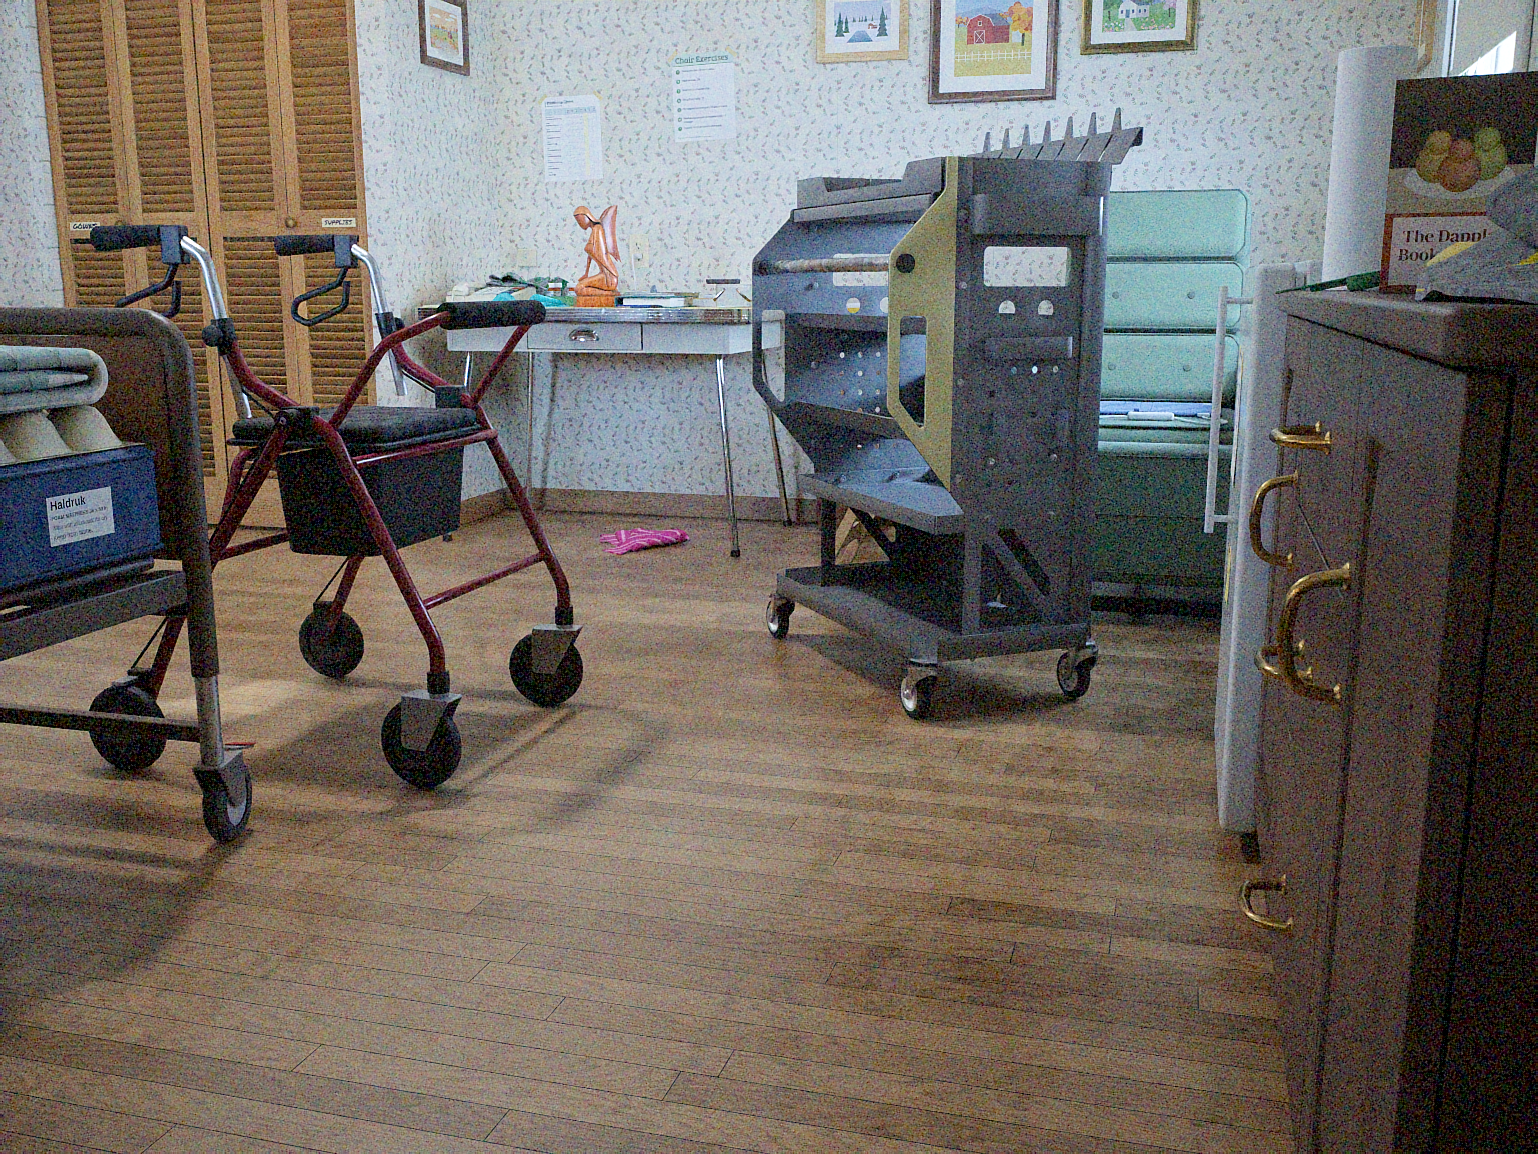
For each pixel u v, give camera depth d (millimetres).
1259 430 1926
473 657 3165
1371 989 816
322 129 4463
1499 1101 691
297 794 2317
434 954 1763
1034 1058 1525
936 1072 1498
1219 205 3898
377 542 2272
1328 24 4213
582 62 4866
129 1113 1426
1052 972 1715
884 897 1925
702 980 1697
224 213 4607
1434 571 686
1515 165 1163
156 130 4639
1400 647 783
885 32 4562
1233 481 2250
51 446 1774
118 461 1856
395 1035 1573
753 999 1651
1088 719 2709
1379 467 949
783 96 4699
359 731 2643
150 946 1786
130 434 1985
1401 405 822
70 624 1784
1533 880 667
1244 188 4363
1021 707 2786
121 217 4717
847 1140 1379
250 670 3061
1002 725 2673
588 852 2079
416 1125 1405
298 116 4473
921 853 2073
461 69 4715
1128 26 4359
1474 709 662
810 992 1667
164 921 1856
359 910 1888
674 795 2310
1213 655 3172
